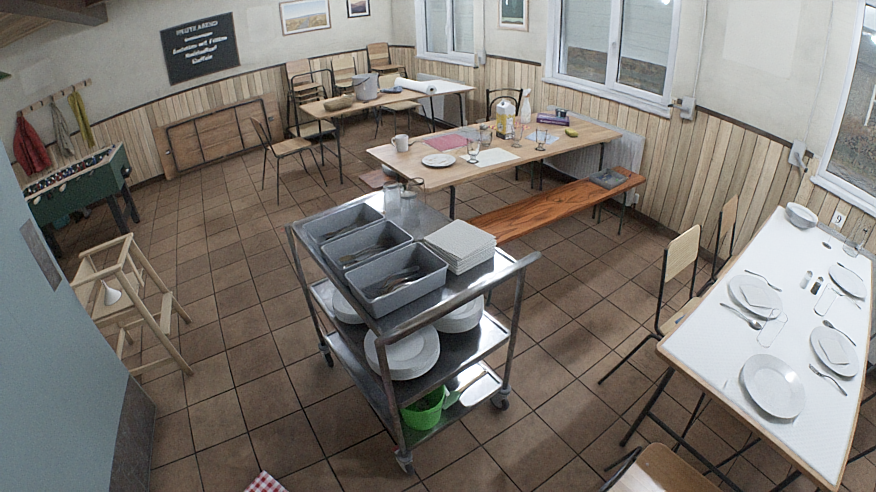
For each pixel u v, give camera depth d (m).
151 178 4.290
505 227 2.107
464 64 4.161
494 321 1.421
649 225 2.927
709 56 1.927
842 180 1.465
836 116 1.370
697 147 2.299
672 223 2.722
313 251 1.275
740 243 2.228
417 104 4.512
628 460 1.017
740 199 2.130
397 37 5.193
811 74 1.369
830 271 1.195
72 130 3.289
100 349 1.269
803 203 1.708
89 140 3.501
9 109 2.559
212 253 2.844
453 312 1.375
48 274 0.995
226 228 3.163
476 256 1.175
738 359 0.932
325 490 1.378
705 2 1.747
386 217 1.454
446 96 4.596
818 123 1.448
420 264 1.205
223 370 1.888
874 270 1.286
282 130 5.012
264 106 4.704
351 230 1.255
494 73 3.854
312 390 1.807
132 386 1.456
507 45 3.516
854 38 1.063
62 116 3.100
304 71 4.698
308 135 4.698
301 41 4.588
